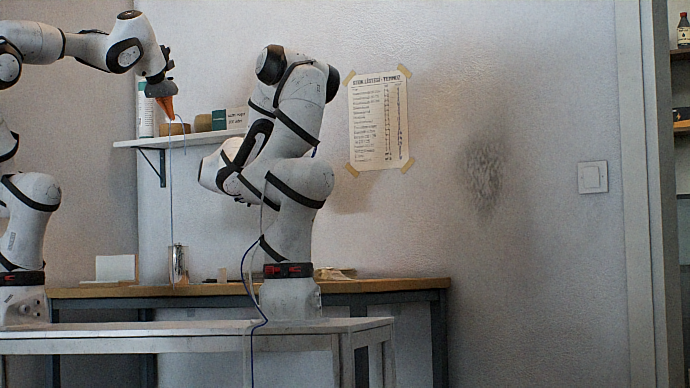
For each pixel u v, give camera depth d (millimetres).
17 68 3097
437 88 3792
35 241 3185
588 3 3536
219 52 4254
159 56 3482
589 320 3507
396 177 3861
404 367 3826
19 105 4005
